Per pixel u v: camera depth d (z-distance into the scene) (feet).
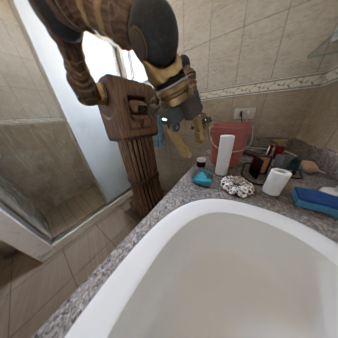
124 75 3.488
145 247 0.548
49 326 0.320
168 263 0.633
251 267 0.701
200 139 0.863
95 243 2.988
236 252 0.781
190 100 0.507
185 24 2.025
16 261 2.523
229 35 1.777
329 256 0.423
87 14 0.420
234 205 0.777
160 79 0.458
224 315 0.538
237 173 1.292
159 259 0.538
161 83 0.475
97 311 0.338
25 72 2.997
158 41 0.355
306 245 0.492
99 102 1.580
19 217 2.077
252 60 1.778
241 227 0.729
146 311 0.479
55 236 2.828
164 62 0.434
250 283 0.640
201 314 0.549
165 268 0.611
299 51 1.443
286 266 0.575
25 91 3.095
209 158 1.854
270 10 1.403
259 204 0.800
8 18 2.498
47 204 4.167
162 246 0.554
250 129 1.255
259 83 1.873
